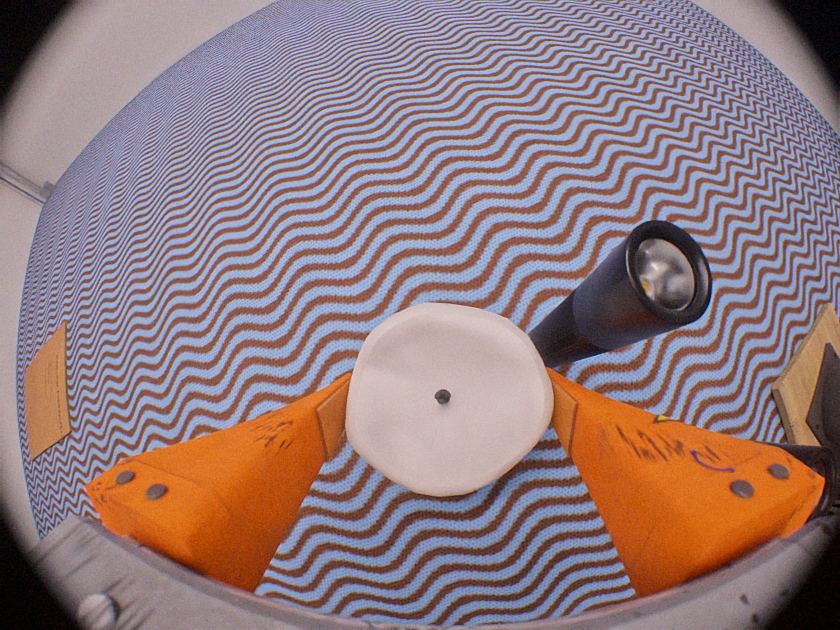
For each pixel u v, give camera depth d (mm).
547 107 216
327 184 219
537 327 140
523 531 142
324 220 210
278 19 348
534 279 180
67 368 220
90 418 197
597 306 71
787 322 143
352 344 183
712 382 146
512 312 176
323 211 212
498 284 182
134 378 200
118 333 216
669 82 216
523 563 136
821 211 156
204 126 277
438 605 134
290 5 365
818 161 170
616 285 60
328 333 187
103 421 194
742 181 178
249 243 214
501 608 129
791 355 136
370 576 144
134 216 256
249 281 205
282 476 63
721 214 173
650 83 217
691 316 50
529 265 182
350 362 180
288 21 337
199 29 357
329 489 161
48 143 303
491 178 202
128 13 239
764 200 170
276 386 182
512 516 146
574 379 162
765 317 148
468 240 192
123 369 204
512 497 149
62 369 217
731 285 159
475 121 219
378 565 145
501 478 153
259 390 183
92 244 264
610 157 197
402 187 209
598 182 192
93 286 242
